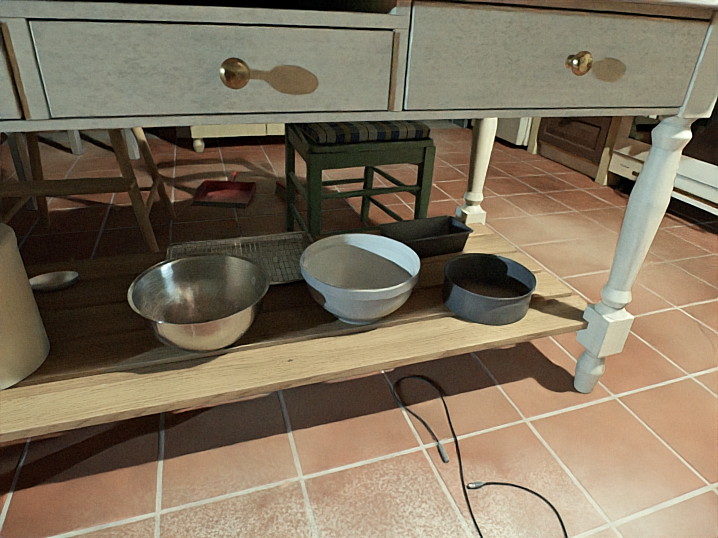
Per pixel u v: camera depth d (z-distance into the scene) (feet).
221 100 1.832
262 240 4.383
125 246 5.556
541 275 4.073
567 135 9.137
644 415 3.523
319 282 3.022
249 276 3.269
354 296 2.961
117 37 1.628
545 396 3.662
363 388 3.656
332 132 4.343
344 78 1.945
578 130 8.846
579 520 2.755
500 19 2.040
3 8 1.496
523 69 2.186
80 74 1.643
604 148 8.312
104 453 3.013
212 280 3.346
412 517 2.733
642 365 4.043
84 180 4.486
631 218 3.032
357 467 3.019
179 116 1.824
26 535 2.519
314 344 3.104
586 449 3.221
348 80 1.954
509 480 2.980
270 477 2.925
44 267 3.812
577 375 3.688
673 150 2.779
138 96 1.734
